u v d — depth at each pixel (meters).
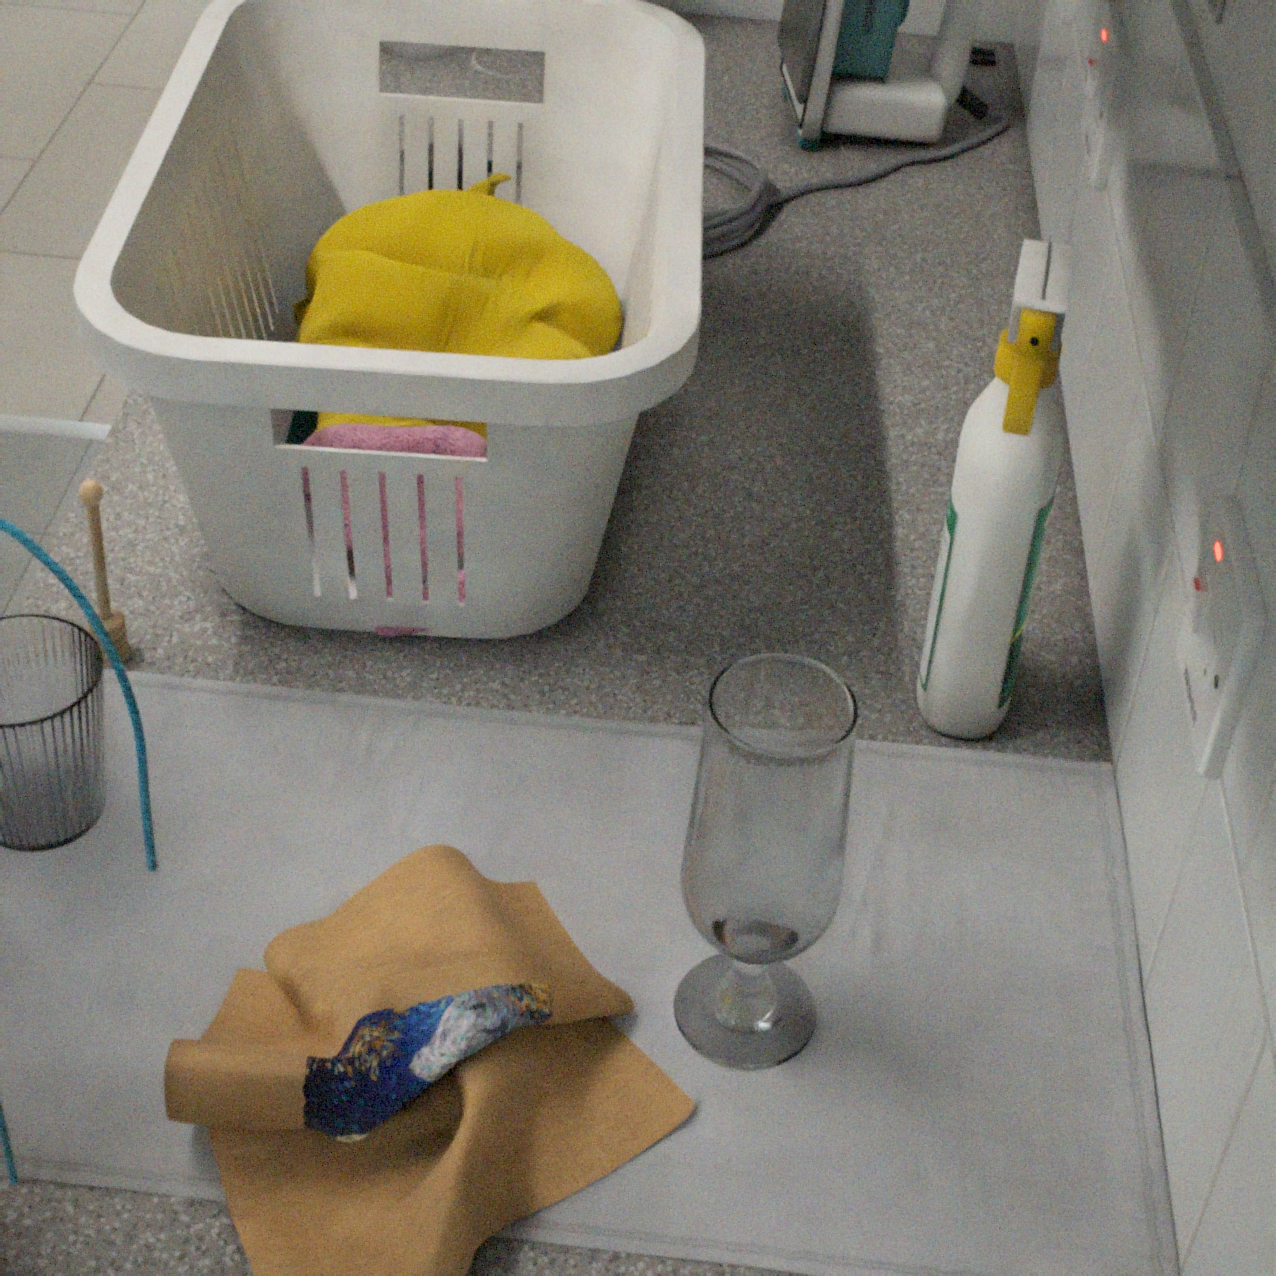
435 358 0.984
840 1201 0.871
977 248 1.518
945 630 1.064
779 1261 0.847
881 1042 0.938
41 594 1.149
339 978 0.887
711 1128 0.896
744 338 1.401
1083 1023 0.954
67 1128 0.876
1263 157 0.922
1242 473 0.874
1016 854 1.036
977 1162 0.890
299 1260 0.822
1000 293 1.469
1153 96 1.146
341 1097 0.837
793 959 0.973
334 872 0.999
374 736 1.075
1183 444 0.992
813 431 1.319
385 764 1.059
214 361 0.974
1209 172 0.989
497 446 1.029
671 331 1.016
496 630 1.134
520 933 0.952
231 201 1.248
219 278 1.213
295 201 1.360
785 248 1.500
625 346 1.231
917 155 1.613
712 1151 0.887
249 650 1.123
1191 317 1.000
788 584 1.196
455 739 1.077
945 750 1.092
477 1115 0.839
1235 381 0.901
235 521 1.082
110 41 3.816
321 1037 0.884
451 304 1.219
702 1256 0.846
